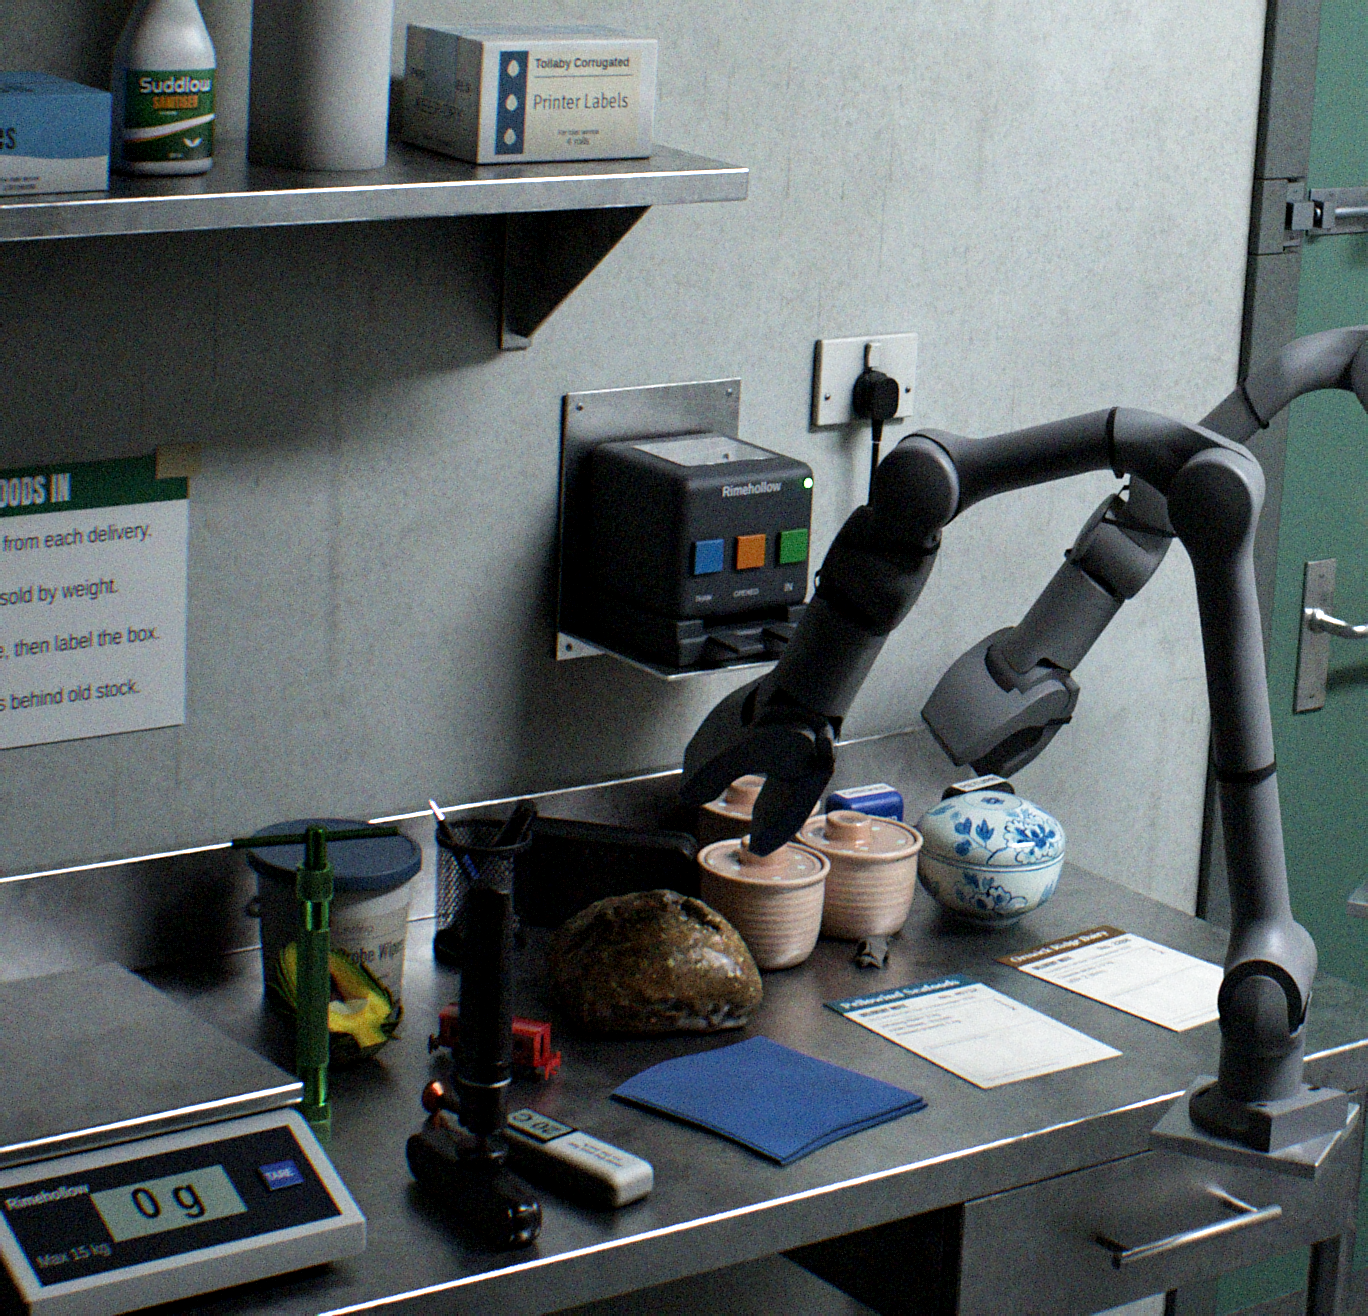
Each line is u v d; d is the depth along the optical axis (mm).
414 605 3141
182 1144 2444
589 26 3040
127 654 2944
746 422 3365
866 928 3217
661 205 3256
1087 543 3406
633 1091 2828
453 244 3108
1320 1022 3138
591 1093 2829
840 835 3233
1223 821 2830
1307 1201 3101
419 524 3131
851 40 3374
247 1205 2428
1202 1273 3023
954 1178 2793
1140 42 3627
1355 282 3901
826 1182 2712
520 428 3189
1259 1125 2815
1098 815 3769
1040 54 3539
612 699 3309
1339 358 3389
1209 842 3873
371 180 2783
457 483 3152
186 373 2944
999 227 3540
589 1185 2626
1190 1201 2998
